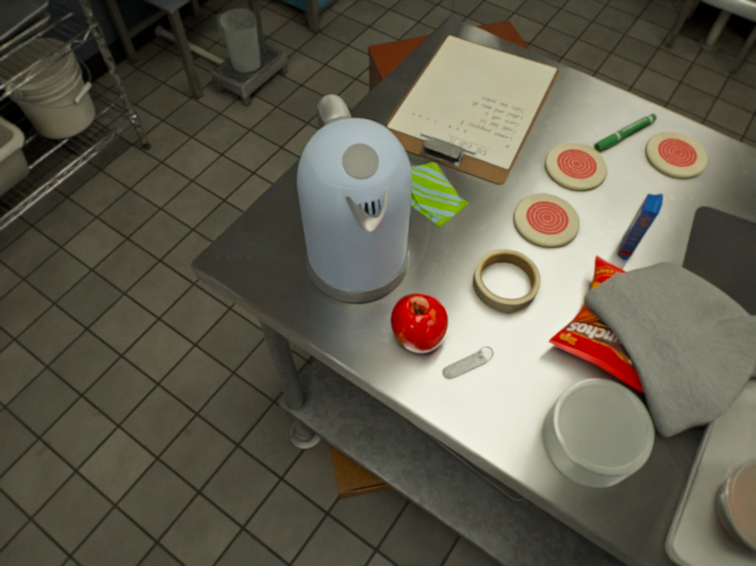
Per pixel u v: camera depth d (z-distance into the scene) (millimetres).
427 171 952
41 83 1798
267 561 1477
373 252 752
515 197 945
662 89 2378
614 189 956
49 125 1937
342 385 1453
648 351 722
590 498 708
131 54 2397
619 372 758
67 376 1725
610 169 978
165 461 1602
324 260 783
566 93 1071
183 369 1740
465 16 2608
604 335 759
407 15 2608
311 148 687
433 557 1485
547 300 849
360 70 2417
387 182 676
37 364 1744
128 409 1676
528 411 764
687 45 2525
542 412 763
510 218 923
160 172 2129
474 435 747
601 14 2628
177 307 1846
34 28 1702
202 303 1854
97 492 1558
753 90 2384
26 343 1778
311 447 1623
